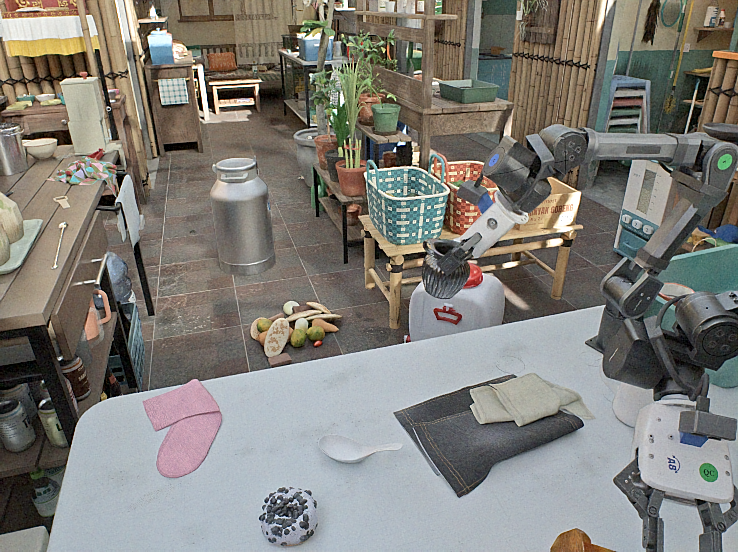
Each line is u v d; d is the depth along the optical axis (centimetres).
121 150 210.0
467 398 93.7
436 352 106.5
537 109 452.3
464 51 560.9
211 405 91.3
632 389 84.9
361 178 292.7
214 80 710.1
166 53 486.9
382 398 94.4
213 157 519.4
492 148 539.4
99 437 86.1
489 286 206.4
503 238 241.7
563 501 74.5
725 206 295.7
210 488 77.1
